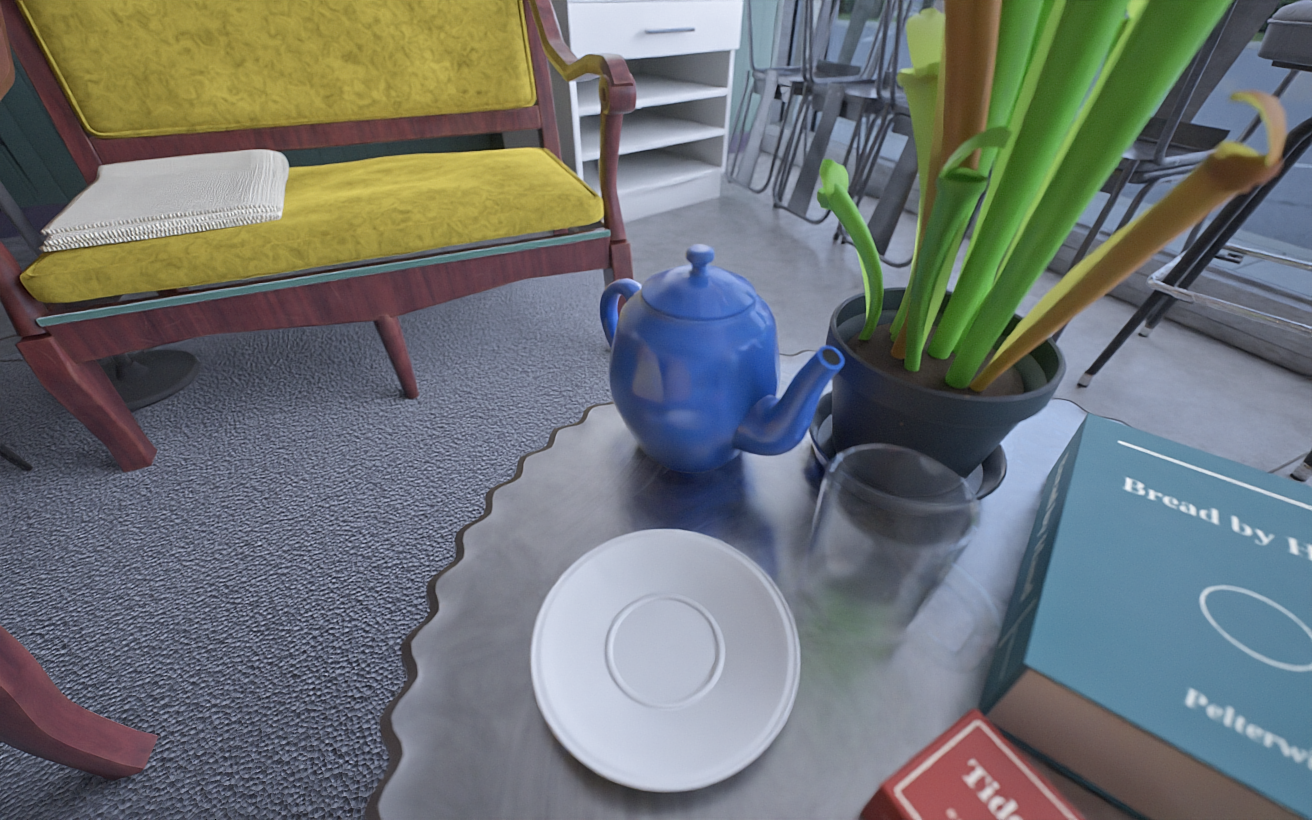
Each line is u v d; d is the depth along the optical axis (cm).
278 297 103.0
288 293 103.3
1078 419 48.4
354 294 108.2
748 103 246.9
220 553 93.5
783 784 26.5
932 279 33.9
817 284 178.8
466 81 140.8
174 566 91.5
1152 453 35.9
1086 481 33.9
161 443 115.7
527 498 41.0
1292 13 96.8
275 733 71.2
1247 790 21.6
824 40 243.8
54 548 94.3
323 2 123.2
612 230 123.8
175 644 80.7
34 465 110.4
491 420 121.8
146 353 139.2
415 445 115.2
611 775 25.0
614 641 31.5
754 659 30.1
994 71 29.7
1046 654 25.2
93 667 78.0
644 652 31.0
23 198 206.5
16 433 118.2
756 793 26.2
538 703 27.5
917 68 32.9
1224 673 24.5
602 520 39.4
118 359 126.9
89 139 120.3
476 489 105.3
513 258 117.1
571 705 27.8
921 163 35.1
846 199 39.8
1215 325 151.5
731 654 30.7
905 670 30.8
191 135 126.4
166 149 125.8
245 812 64.5
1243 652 25.3
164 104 120.2
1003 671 27.6
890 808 23.1
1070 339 151.6
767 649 30.3
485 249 112.9
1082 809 25.7
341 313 109.3
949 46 28.9
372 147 242.0
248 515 100.2
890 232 179.3
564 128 193.2
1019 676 25.5
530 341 148.3
